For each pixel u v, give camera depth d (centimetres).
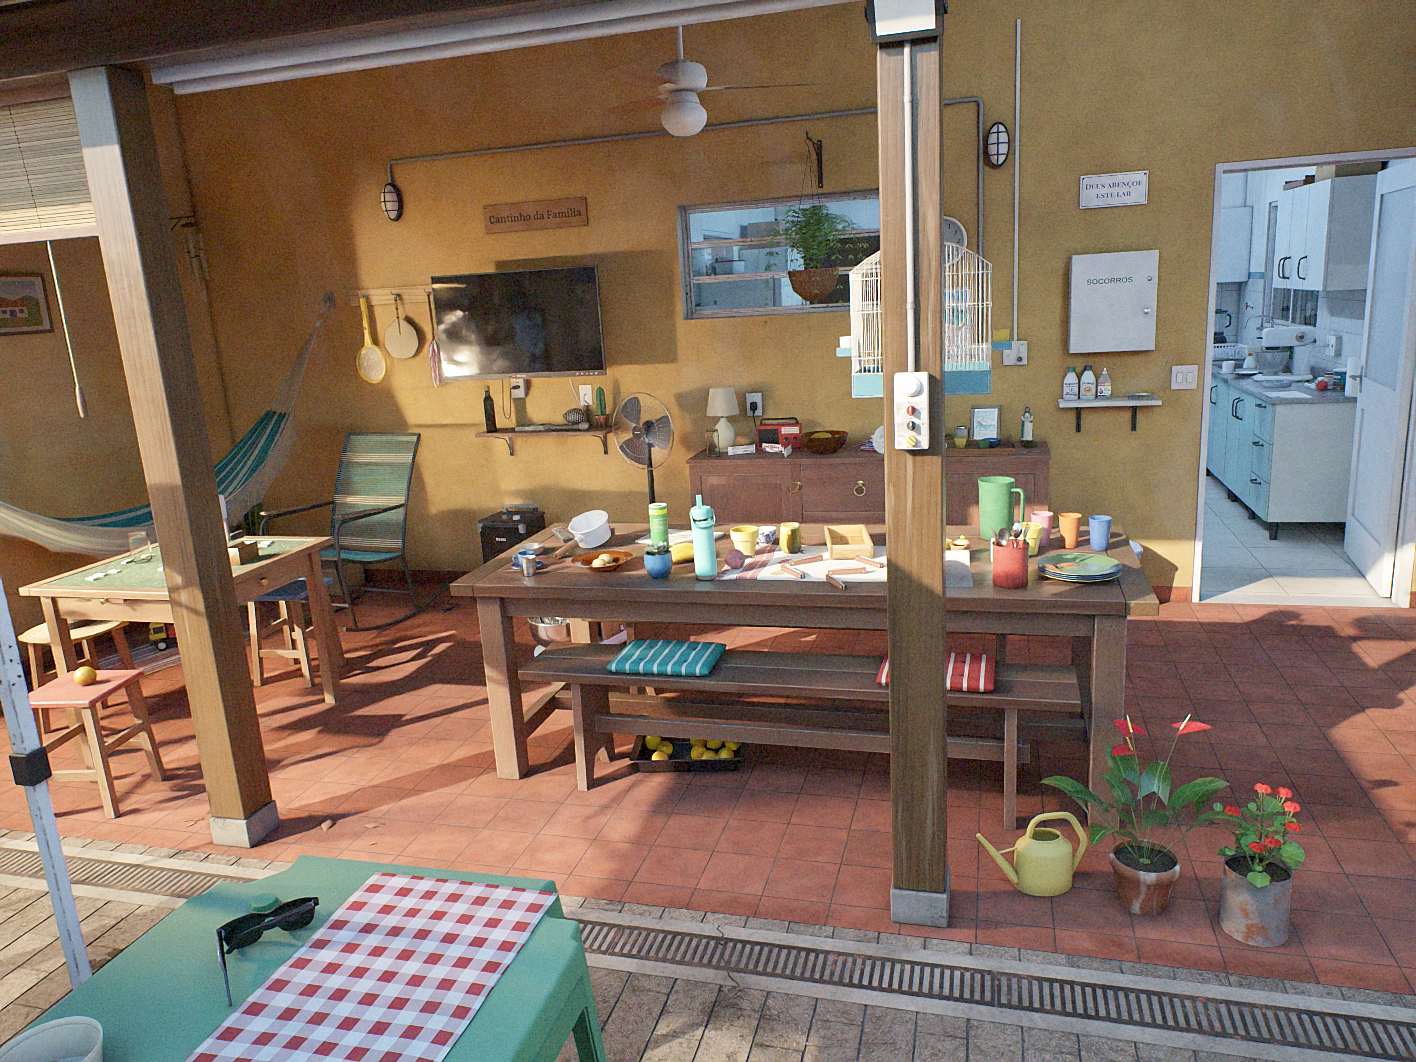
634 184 535.0
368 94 563.4
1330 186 558.7
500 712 360.8
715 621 332.6
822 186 508.8
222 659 318.3
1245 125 453.4
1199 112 457.0
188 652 317.7
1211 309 475.0
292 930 159.1
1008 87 475.6
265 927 154.5
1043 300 494.0
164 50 271.2
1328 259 567.2
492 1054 130.3
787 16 494.4
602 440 570.2
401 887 168.3
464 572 621.7
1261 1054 219.7
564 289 520.5
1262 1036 224.5
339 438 623.0
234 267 613.8
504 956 149.0
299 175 587.0
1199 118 457.6
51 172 309.8
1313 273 587.2
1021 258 492.1
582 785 354.9
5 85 292.7
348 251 590.3
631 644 357.7
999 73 475.2
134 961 153.8
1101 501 509.4
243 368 629.7
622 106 403.4
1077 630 301.0
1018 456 471.3
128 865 324.3
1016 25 468.5
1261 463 613.7
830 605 314.0
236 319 622.4
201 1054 133.3
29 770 173.9
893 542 247.4
